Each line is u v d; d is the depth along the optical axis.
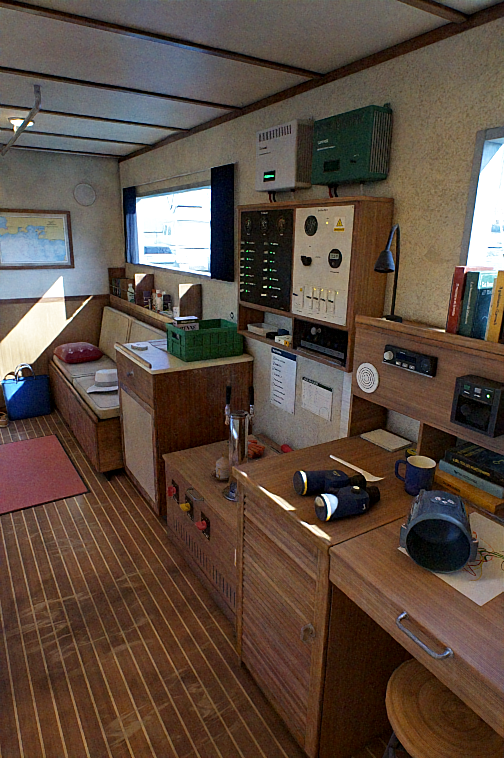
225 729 1.488
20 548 2.320
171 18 1.362
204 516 1.976
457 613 0.911
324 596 1.168
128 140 3.188
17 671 1.670
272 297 2.041
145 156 3.461
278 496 1.309
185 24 1.399
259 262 2.090
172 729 1.485
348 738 1.381
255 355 2.523
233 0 1.250
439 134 1.435
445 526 1.097
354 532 1.156
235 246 2.547
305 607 1.252
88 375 3.530
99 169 3.918
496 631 0.870
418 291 1.578
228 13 1.324
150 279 3.628
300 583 1.265
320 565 1.164
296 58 1.653
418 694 1.073
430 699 1.061
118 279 4.028
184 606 1.980
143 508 2.679
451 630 0.871
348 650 1.264
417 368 1.381
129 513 2.629
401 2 1.242
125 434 2.837
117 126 2.771
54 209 3.820
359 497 1.212
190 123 2.663
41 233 3.803
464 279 1.272
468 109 1.347
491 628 0.877
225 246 2.554
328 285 1.724
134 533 2.455
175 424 2.393
